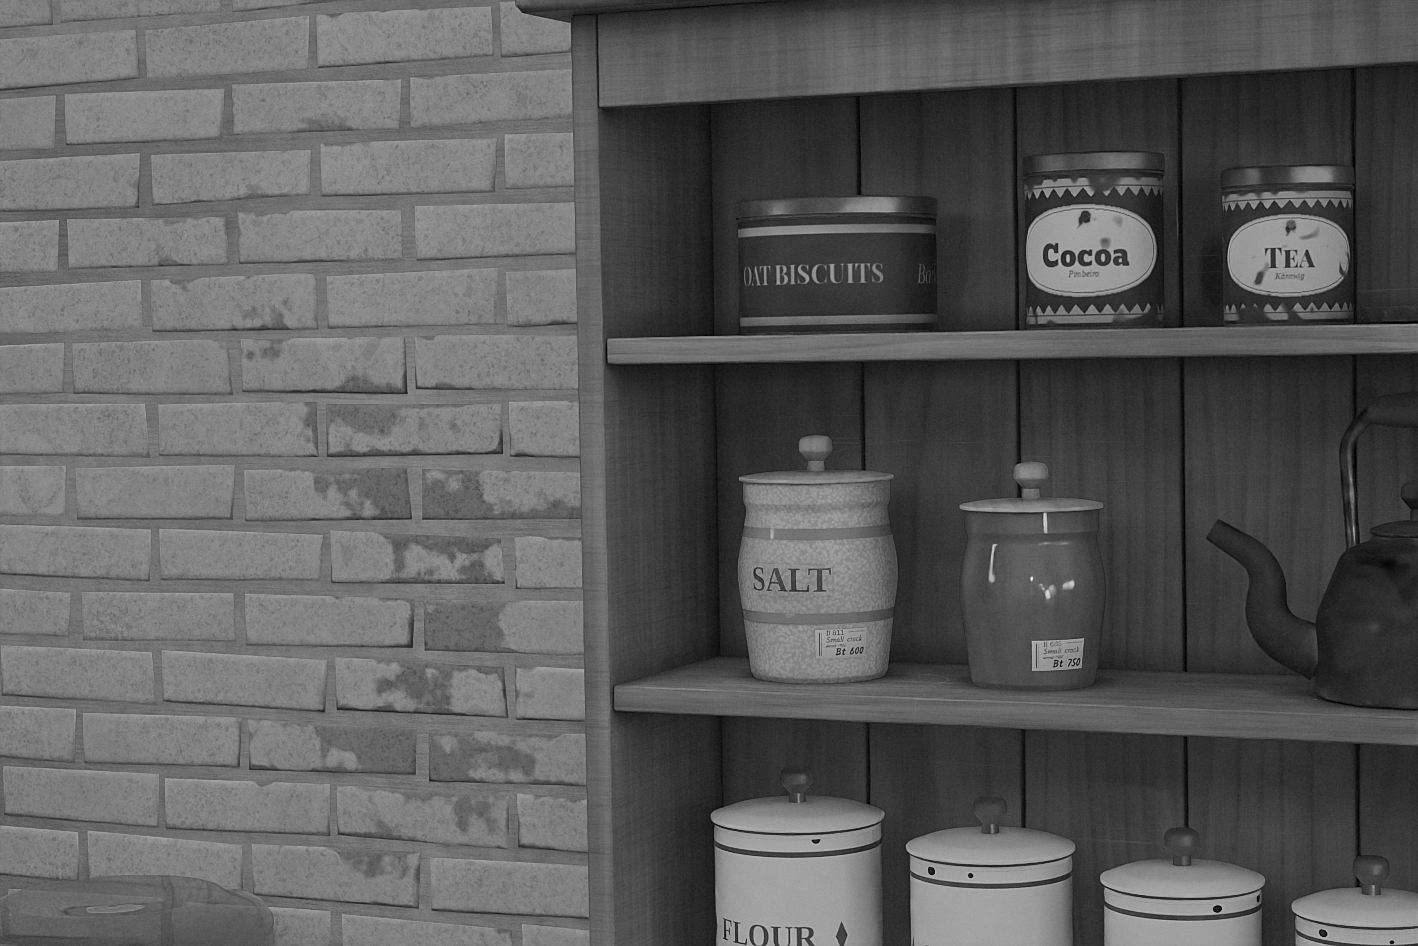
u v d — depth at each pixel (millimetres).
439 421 2382
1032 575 1999
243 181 2451
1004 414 2156
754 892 2087
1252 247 1930
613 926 2093
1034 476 2035
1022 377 2148
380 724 2425
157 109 2482
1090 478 2130
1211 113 2077
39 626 2567
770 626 2080
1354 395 2051
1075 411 2132
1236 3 1864
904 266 2042
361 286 2407
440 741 2399
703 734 2240
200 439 2482
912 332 2051
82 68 2511
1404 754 2045
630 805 2117
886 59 1967
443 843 2405
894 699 1995
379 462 2411
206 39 2459
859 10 1973
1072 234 1974
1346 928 1919
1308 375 2058
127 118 2495
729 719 2265
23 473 2565
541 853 2367
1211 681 2046
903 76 1963
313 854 2457
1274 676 2068
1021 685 2011
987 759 2176
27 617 2572
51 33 2527
